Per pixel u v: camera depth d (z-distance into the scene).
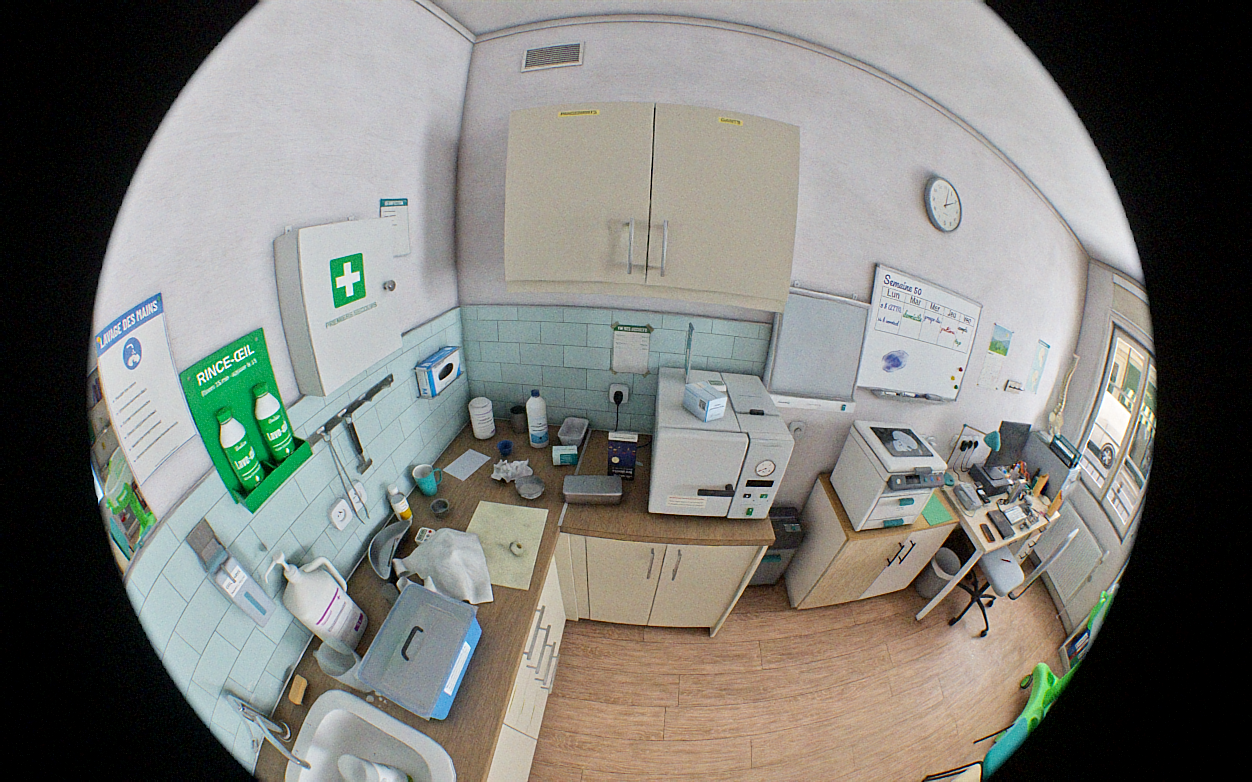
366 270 0.674
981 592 1.032
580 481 1.211
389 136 0.692
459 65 0.835
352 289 0.637
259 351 0.445
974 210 0.862
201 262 0.232
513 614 0.756
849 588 1.381
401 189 0.855
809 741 0.770
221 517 0.304
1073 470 0.729
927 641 1.044
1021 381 1.173
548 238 0.973
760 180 0.824
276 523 0.478
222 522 0.304
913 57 0.442
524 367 1.520
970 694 0.520
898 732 0.597
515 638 0.689
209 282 0.269
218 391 0.329
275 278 0.466
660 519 1.128
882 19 0.333
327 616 0.458
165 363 0.176
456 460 1.334
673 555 1.155
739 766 0.735
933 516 1.195
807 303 1.229
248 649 0.236
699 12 0.690
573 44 0.853
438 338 1.283
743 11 0.620
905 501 1.086
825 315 1.234
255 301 0.418
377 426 0.938
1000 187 0.723
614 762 0.808
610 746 0.887
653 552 1.104
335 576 0.577
